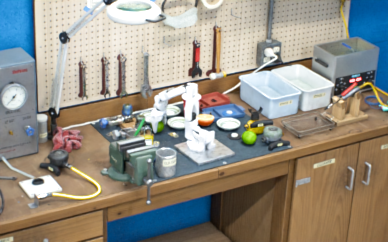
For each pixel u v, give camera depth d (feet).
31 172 11.841
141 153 11.303
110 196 11.404
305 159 12.887
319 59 14.117
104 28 12.640
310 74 14.202
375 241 14.419
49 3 12.065
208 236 14.763
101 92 13.032
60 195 11.214
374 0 15.079
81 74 12.749
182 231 14.863
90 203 11.278
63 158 11.813
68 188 11.528
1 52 11.898
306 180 13.058
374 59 14.215
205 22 13.448
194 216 14.988
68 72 12.633
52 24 12.213
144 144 11.596
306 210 13.318
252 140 12.619
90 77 12.843
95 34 12.606
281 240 13.418
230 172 12.229
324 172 13.188
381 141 13.541
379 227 14.328
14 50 11.971
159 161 11.760
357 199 13.790
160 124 12.840
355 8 14.937
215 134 12.954
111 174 11.793
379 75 15.839
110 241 14.317
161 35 13.156
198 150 12.333
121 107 13.316
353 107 13.470
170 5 13.028
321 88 13.652
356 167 13.508
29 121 12.019
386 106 13.592
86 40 12.573
